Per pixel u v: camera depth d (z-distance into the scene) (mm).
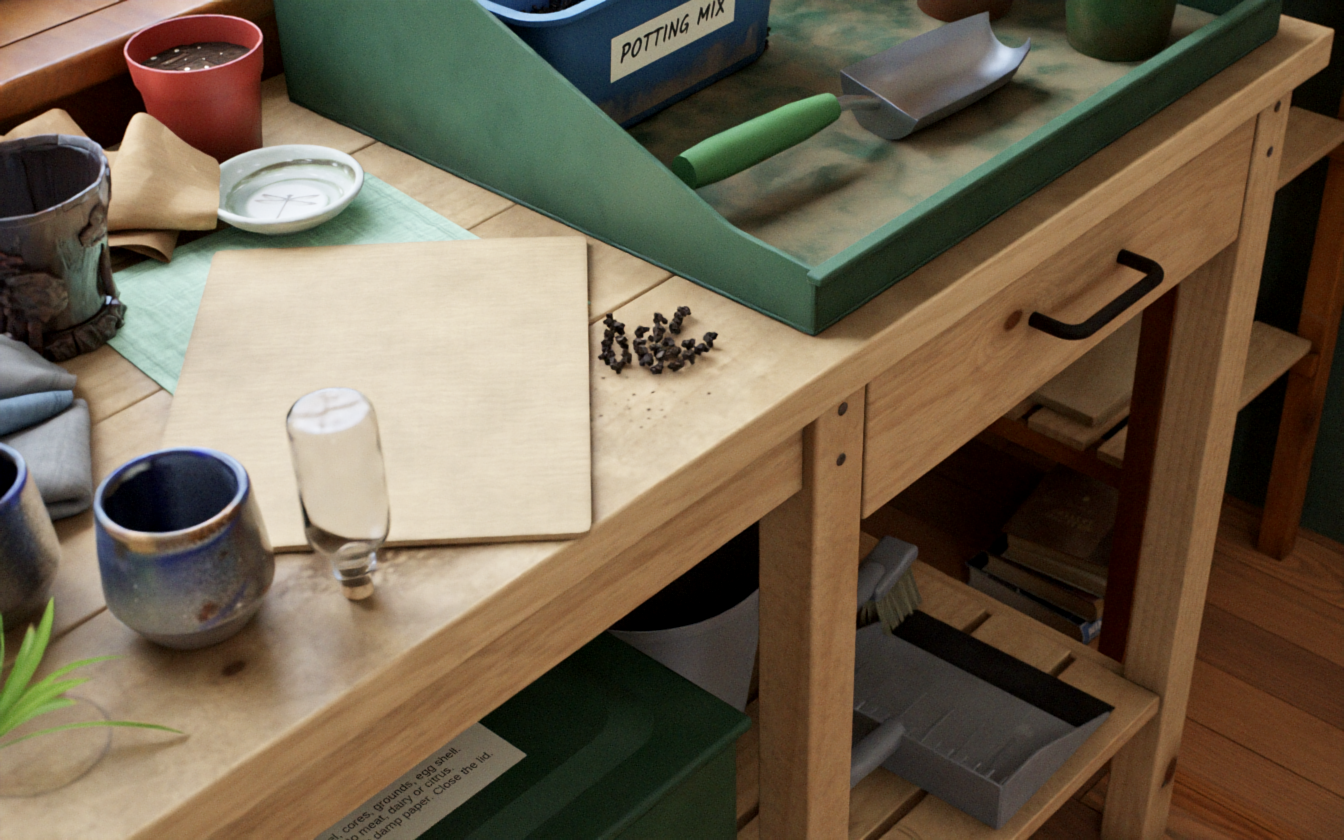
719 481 1022
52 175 1099
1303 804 1879
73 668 837
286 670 880
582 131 1138
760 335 1088
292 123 1309
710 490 1019
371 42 1240
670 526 1050
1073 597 2045
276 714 858
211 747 843
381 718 892
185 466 896
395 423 1021
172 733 850
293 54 1305
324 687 871
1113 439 1881
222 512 853
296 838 920
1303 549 2182
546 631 1004
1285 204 2038
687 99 1312
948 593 1824
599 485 983
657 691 1209
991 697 1706
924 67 1308
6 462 901
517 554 941
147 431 1031
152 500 903
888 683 1723
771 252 1075
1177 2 1412
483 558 940
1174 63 1260
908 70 1300
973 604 1811
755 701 1716
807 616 1189
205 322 1104
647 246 1145
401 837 1108
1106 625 1924
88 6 1284
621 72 1241
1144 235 1321
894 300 1113
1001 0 1389
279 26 1302
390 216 1203
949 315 1133
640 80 1260
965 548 2200
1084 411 1899
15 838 804
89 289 1085
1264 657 2044
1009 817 1595
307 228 1173
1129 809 1803
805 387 1049
